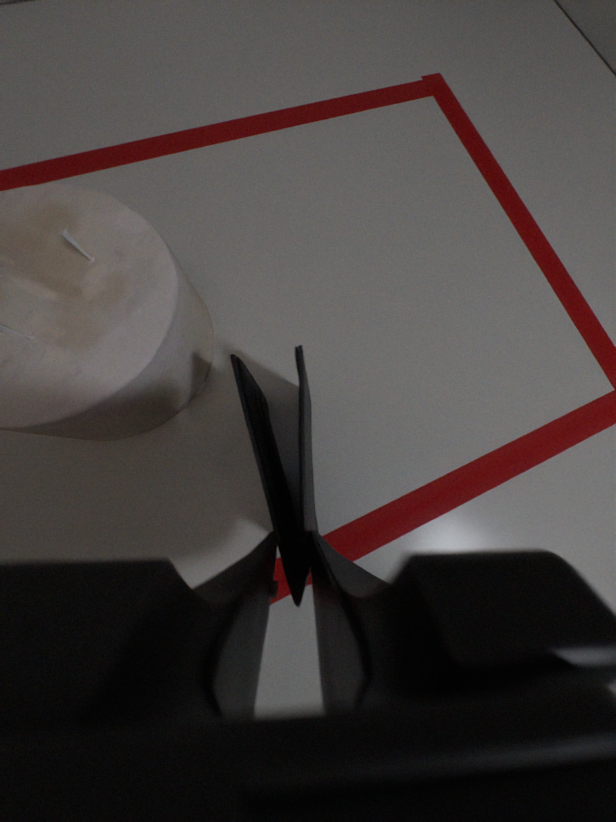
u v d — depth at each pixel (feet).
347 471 0.671
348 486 0.663
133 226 0.518
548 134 0.971
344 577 0.239
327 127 0.901
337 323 0.753
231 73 0.921
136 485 0.629
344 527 0.642
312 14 1.014
